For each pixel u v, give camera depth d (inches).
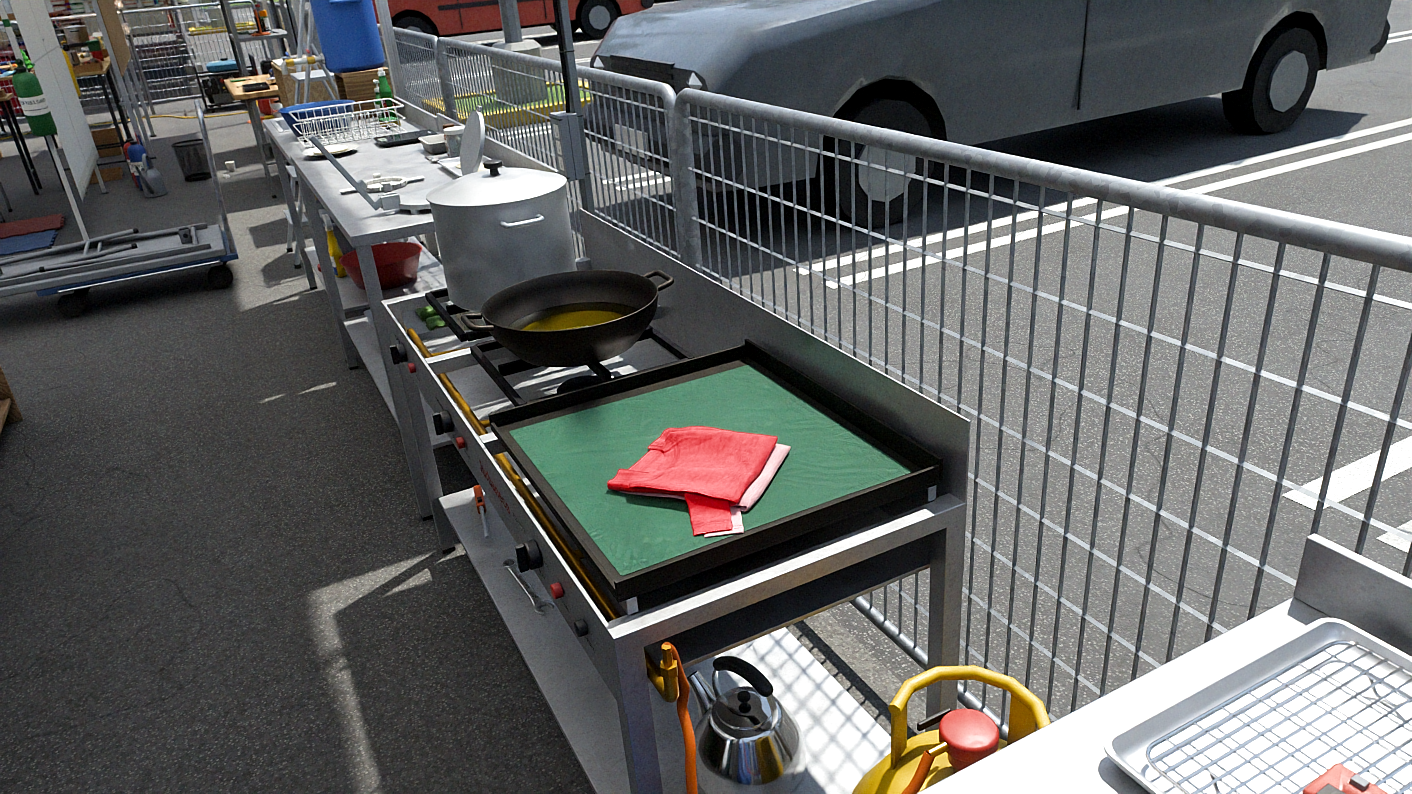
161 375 158.48
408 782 76.34
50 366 166.08
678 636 52.26
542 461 59.35
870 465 55.97
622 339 70.87
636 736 48.62
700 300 78.57
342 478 122.19
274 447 131.54
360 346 139.84
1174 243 45.86
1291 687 31.78
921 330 65.17
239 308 186.98
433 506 102.43
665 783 65.53
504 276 82.79
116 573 106.43
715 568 57.60
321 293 191.66
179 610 99.34
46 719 86.04
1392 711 30.43
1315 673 32.25
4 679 91.47
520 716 81.98
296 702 85.61
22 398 154.02
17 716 86.68
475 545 93.56
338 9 165.62
